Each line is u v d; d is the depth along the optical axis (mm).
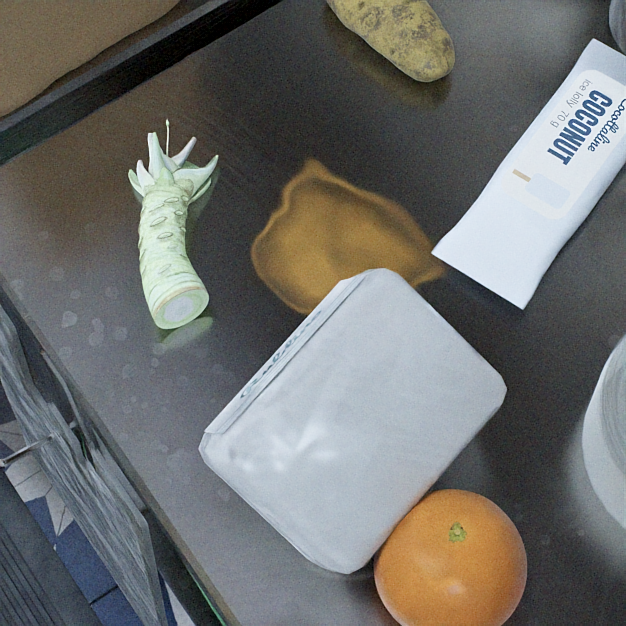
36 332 900
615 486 817
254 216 925
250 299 903
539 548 841
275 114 953
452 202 926
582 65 942
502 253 894
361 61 967
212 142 946
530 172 905
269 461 764
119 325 898
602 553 839
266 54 970
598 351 886
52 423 962
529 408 873
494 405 799
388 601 786
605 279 904
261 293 904
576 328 892
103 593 1599
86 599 1596
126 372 886
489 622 776
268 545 844
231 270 911
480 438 867
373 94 957
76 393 885
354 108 953
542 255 891
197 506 854
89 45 953
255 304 902
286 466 766
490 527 776
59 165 941
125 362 889
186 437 870
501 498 852
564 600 829
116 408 877
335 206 927
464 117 950
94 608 1592
